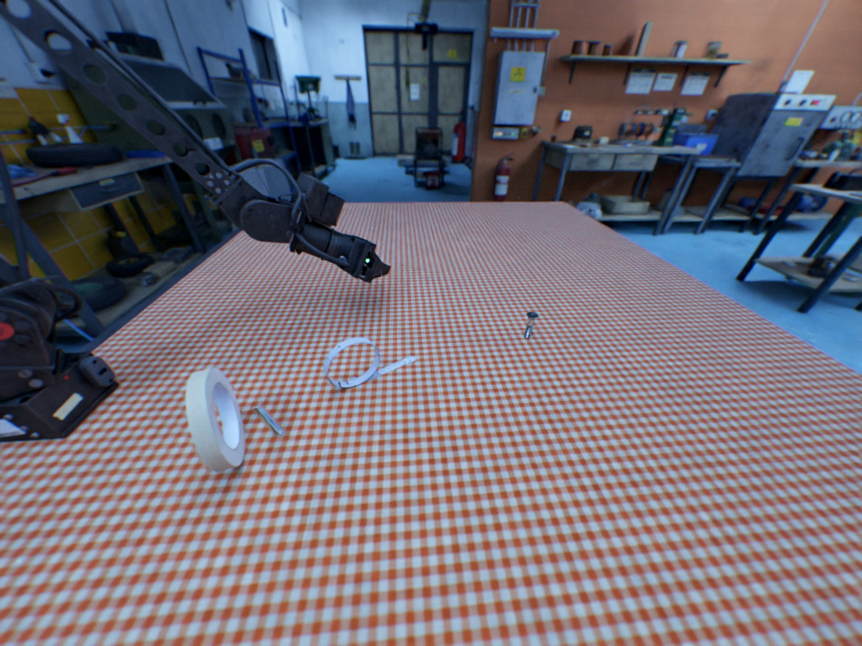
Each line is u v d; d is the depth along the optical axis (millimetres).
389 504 334
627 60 2919
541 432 411
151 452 379
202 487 345
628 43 2979
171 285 728
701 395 469
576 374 502
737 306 685
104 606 263
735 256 3040
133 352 528
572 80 3119
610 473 366
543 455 384
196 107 2314
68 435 394
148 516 320
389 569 287
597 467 372
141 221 2446
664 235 3517
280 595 271
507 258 883
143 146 2157
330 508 329
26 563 286
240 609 263
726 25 2952
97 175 1567
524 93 3034
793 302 2319
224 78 3393
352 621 258
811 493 351
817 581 285
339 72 7248
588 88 3168
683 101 3294
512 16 2809
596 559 296
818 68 3206
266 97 4888
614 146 3065
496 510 330
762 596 275
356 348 546
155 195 2660
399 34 7215
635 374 504
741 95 3102
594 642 250
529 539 309
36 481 348
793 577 287
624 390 475
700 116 3389
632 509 333
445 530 314
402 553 297
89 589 272
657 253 3071
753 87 3265
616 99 3241
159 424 411
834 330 2028
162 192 2737
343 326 600
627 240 1020
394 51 7362
